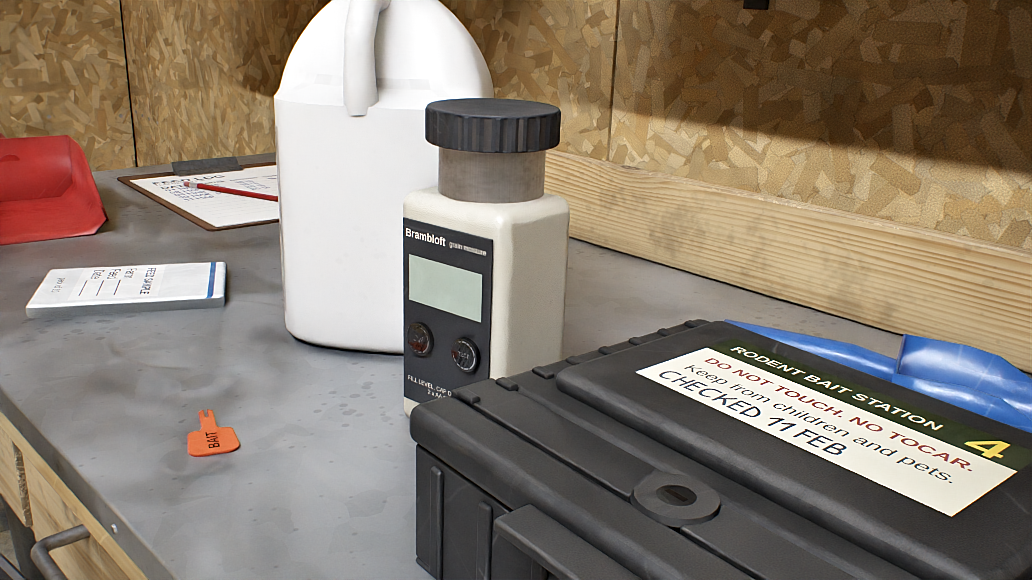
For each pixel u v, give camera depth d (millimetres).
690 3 879
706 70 881
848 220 762
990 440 372
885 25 749
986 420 390
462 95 639
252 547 445
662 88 923
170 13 1703
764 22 827
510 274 497
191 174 1225
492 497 375
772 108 838
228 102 1606
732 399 400
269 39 1462
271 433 555
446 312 522
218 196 1117
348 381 630
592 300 809
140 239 943
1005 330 688
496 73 1094
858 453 357
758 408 393
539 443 379
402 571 431
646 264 920
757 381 420
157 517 466
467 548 397
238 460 523
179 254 898
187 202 1083
